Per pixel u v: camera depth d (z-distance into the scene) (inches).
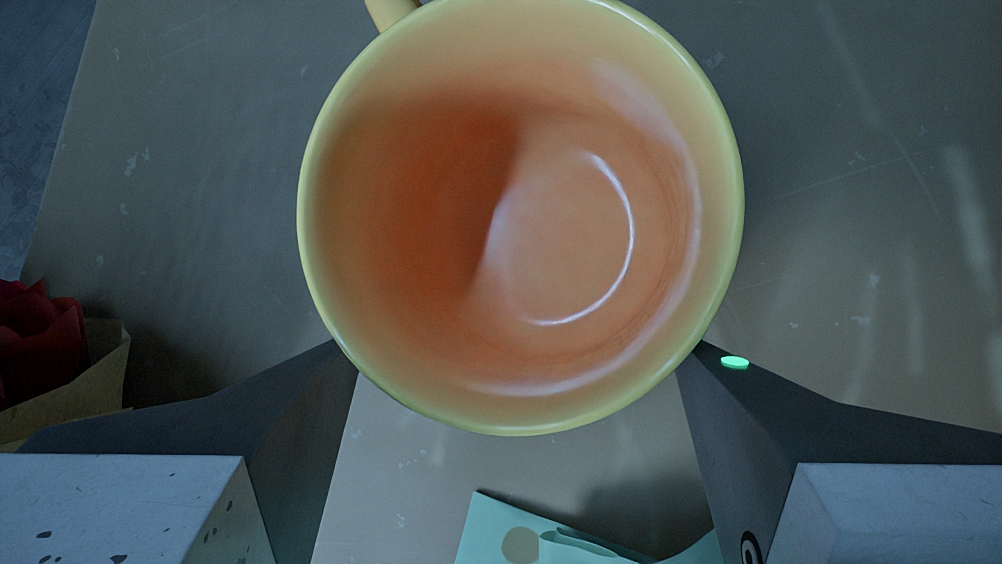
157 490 2.93
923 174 6.73
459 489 7.99
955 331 6.67
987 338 6.60
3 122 54.20
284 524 3.68
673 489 7.37
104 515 2.79
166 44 8.95
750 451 3.62
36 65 53.30
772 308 7.10
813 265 6.99
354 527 8.34
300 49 8.45
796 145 7.02
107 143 9.20
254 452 3.29
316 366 4.53
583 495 7.62
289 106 8.50
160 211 9.00
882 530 2.64
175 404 3.84
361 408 8.29
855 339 6.90
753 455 3.57
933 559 2.71
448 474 8.02
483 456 7.91
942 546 2.66
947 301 6.69
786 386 4.06
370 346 4.86
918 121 6.73
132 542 2.65
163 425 3.53
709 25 7.22
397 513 8.19
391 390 4.65
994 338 6.59
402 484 8.17
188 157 8.88
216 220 8.78
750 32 7.12
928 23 6.70
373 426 8.26
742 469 3.74
